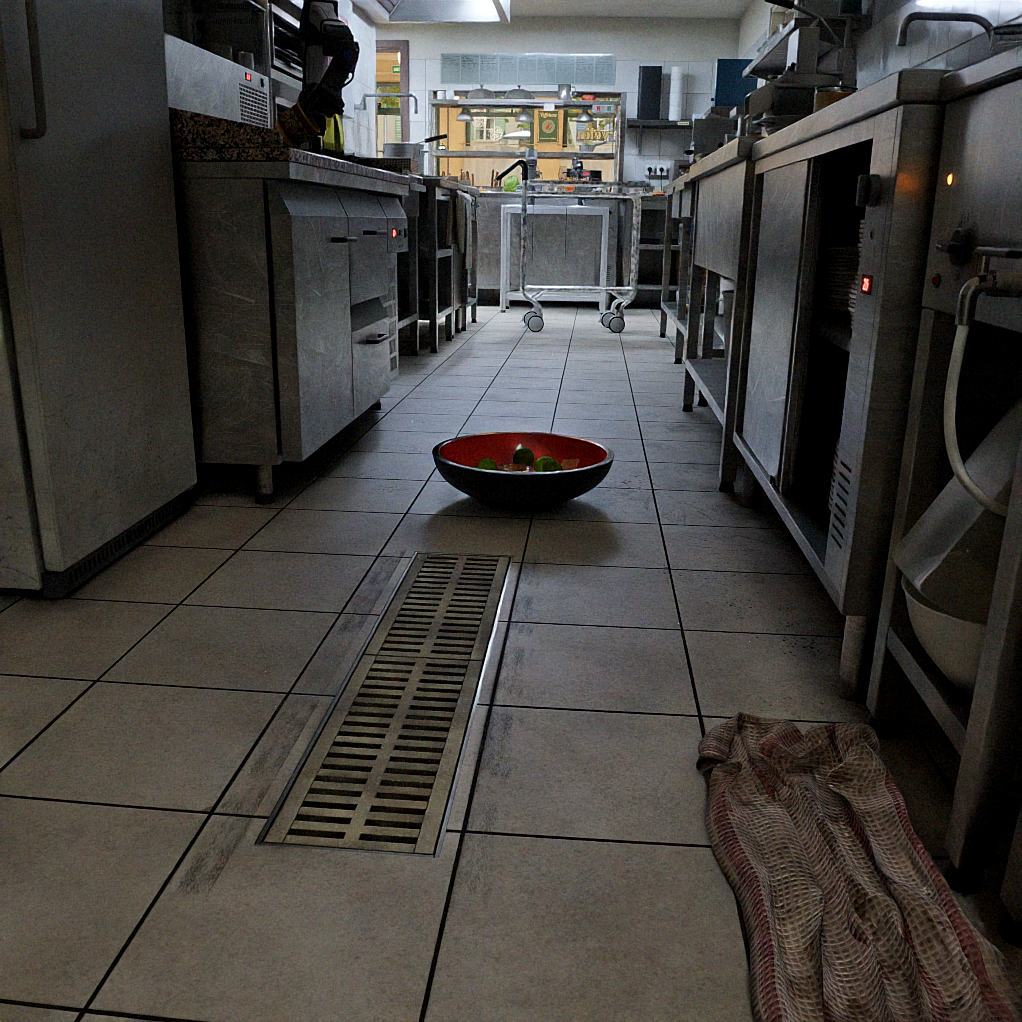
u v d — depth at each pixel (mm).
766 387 1984
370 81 5974
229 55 2852
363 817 1096
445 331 5441
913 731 1301
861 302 1270
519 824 1088
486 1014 820
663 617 1672
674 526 2178
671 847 1051
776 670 1478
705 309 3516
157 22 1881
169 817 1084
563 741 1266
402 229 3228
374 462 2701
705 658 1516
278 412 2199
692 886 988
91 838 1041
